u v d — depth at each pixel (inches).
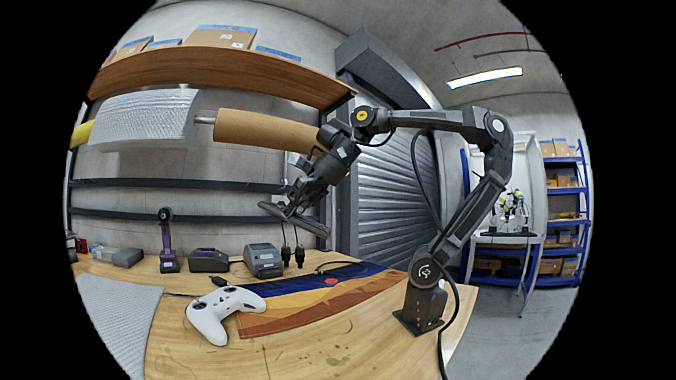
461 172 86.22
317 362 6.35
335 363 6.29
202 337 6.12
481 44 23.92
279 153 31.77
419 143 70.05
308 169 14.65
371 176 45.77
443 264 8.20
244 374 4.42
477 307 41.12
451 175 92.61
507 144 5.68
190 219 20.52
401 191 55.45
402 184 56.03
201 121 16.61
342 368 5.85
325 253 32.00
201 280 14.33
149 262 13.42
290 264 24.64
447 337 6.51
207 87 21.74
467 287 12.28
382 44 34.80
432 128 10.12
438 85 68.50
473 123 7.20
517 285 35.64
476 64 38.55
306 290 16.09
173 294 9.27
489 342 19.43
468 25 18.05
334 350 7.46
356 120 12.37
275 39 29.23
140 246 14.73
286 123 22.21
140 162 15.01
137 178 13.91
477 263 65.87
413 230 59.18
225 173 25.62
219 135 17.69
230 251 25.68
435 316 7.84
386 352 6.80
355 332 9.26
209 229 23.68
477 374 10.62
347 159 13.32
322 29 38.94
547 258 23.21
